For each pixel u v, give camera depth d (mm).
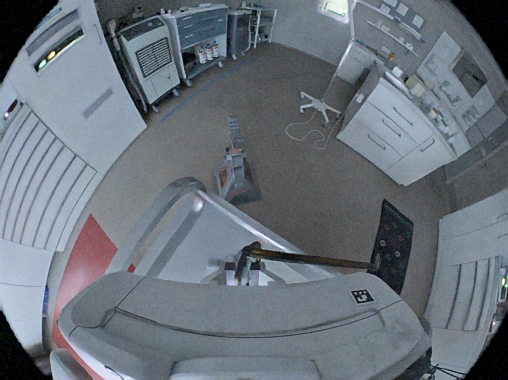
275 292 83
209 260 280
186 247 283
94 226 879
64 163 587
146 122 1273
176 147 1200
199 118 1335
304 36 1959
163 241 281
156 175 1096
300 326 57
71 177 688
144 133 1224
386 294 65
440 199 1460
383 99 798
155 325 51
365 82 1103
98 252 819
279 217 1091
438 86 1099
